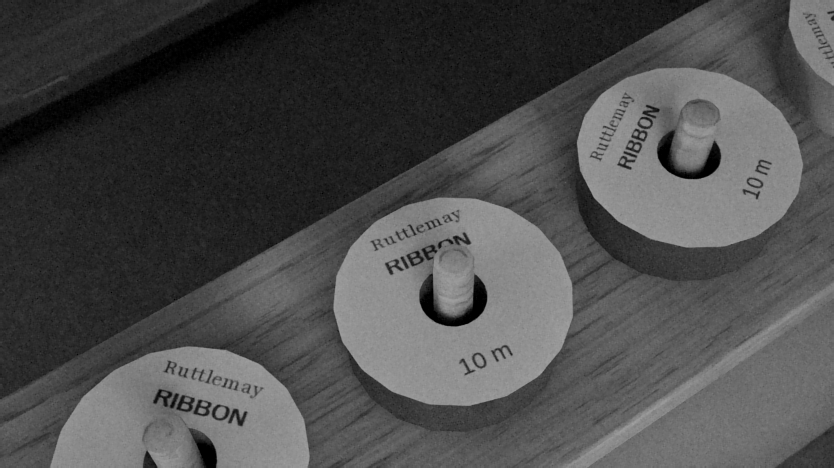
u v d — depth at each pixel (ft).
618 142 1.225
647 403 1.157
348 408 1.160
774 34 1.401
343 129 6.286
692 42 1.396
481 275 1.145
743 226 1.169
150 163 6.190
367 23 6.672
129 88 6.454
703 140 1.166
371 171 6.141
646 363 1.180
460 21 6.669
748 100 1.251
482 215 1.180
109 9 6.144
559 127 1.334
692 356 1.183
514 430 1.145
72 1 6.178
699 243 1.160
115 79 6.341
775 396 1.944
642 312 1.210
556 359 1.184
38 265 5.876
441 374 1.090
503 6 6.723
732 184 1.195
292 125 6.305
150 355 1.105
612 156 1.216
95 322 5.704
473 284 1.099
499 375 1.089
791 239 1.253
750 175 1.201
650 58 1.385
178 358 1.103
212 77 6.485
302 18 6.699
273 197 6.066
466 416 1.112
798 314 1.217
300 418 1.070
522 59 6.518
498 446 1.137
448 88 6.420
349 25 6.667
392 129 6.281
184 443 0.989
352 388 1.171
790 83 1.336
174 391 1.086
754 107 1.246
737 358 1.202
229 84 6.458
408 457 1.132
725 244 1.159
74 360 1.192
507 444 1.138
